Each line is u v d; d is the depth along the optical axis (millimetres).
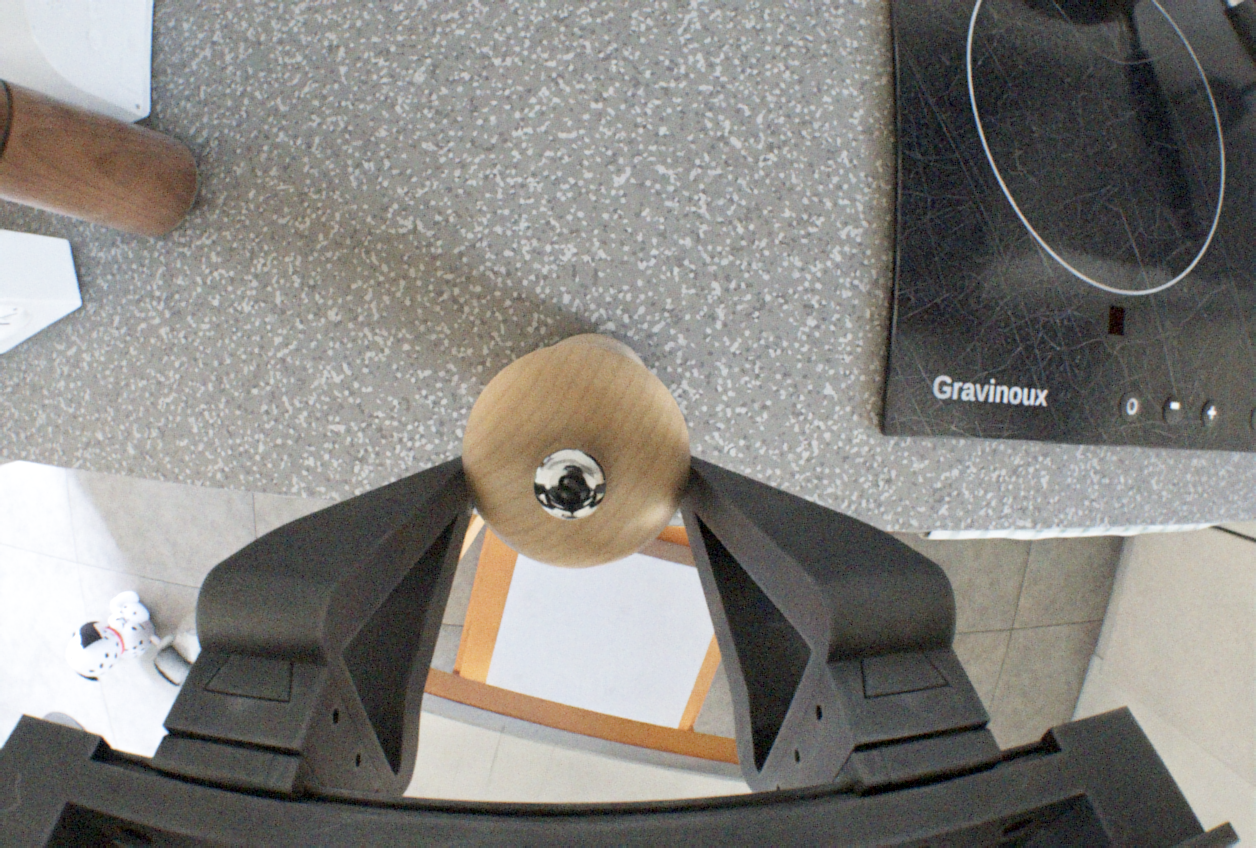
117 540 1243
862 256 272
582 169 269
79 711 1307
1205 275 263
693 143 267
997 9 249
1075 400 272
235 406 282
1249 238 259
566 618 910
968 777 56
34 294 235
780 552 85
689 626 910
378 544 85
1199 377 270
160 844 50
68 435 285
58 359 280
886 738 60
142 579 1253
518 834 53
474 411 121
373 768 81
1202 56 247
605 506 116
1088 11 247
